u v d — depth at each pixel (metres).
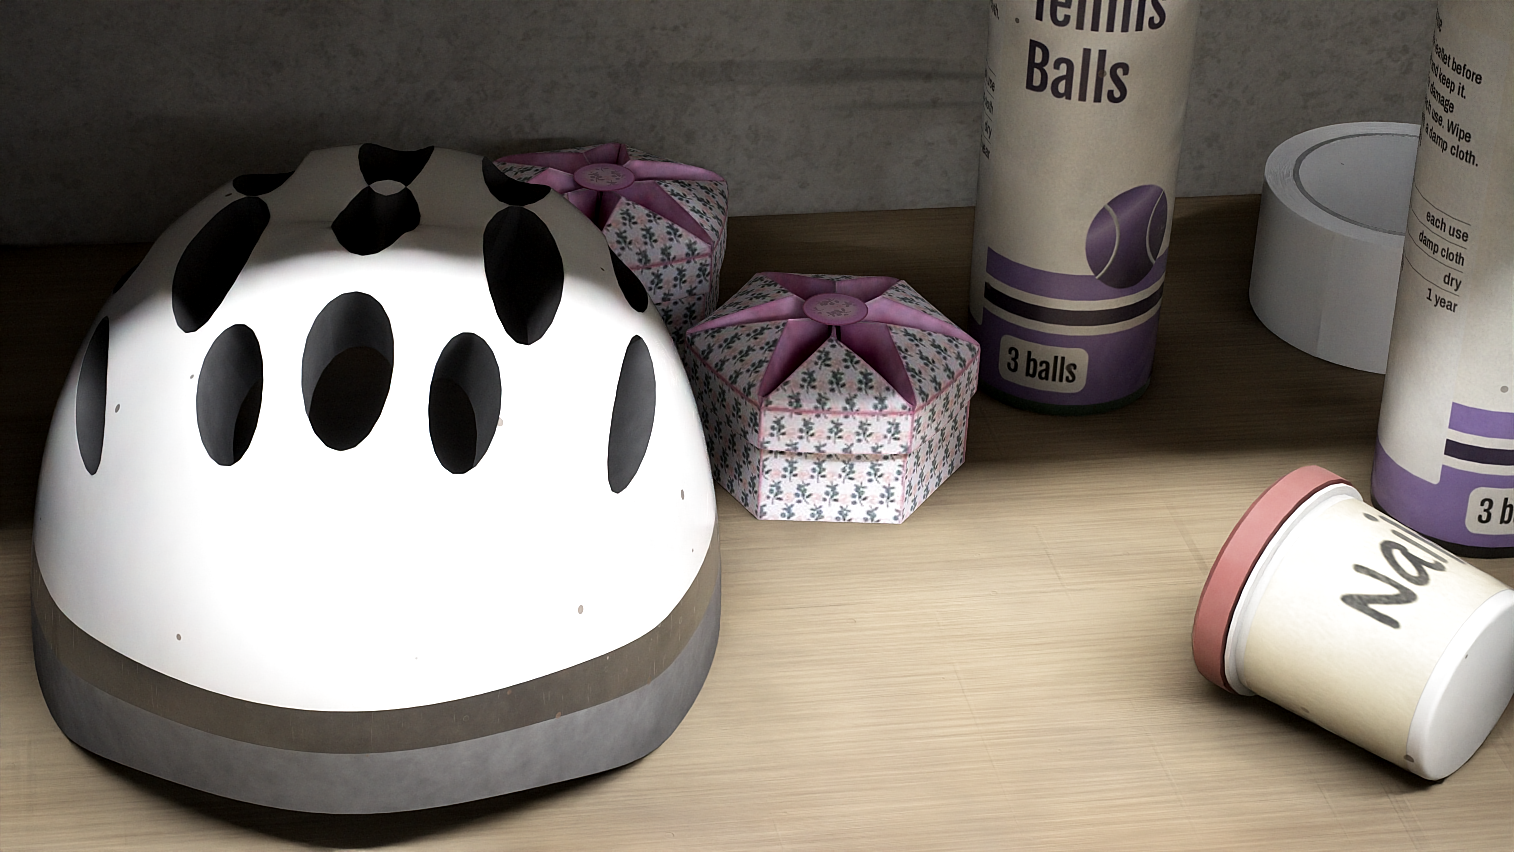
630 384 0.978
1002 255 1.131
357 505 0.886
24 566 1.046
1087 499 1.106
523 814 0.951
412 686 0.889
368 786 0.908
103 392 0.968
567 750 0.936
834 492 1.082
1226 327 1.209
